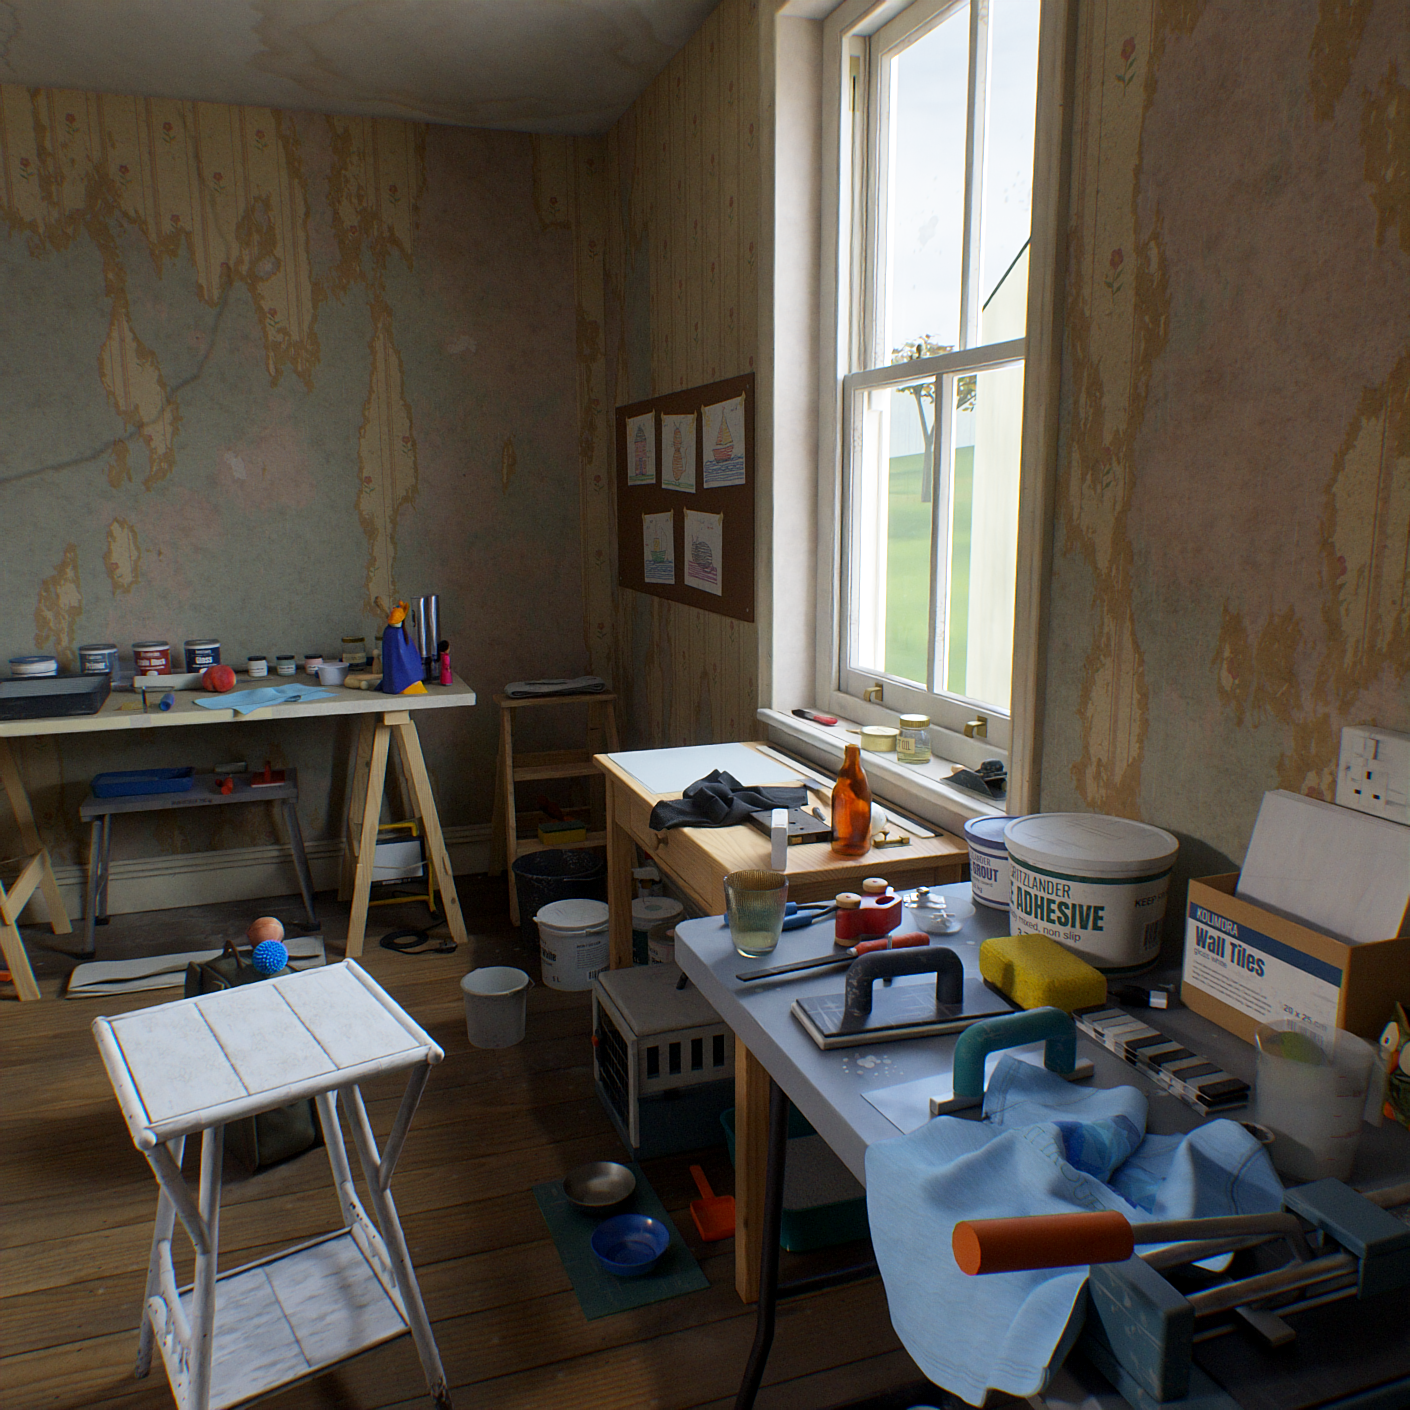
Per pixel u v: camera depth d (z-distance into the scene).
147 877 3.826
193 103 3.513
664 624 3.607
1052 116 1.655
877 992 1.346
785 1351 1.861
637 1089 2.356
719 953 1.507
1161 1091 1.154
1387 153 1.188
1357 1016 1.141
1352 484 1.253
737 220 2.832
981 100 2.172
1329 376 1.271
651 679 3.779
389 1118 2.565
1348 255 1.238
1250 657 1.402
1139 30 1.507
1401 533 1.201
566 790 4.273
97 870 3.448
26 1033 2.986
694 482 3.235
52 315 3.486
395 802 4.073
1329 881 1.231
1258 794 1.405
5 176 3.389
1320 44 1.253
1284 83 1.301
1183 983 1.341
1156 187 1.498
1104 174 1.588
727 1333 1.902
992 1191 0.972
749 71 2.703
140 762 3.778
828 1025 1.265
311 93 3.452
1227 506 1.421
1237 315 1.386
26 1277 2.054
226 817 3.896
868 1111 1.122
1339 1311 0.808
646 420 3.618
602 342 4.038
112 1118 2.576
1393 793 1.192
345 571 3.887
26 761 3.668
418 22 2.938
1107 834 1.486
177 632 3.749
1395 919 1.155
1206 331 1.434
